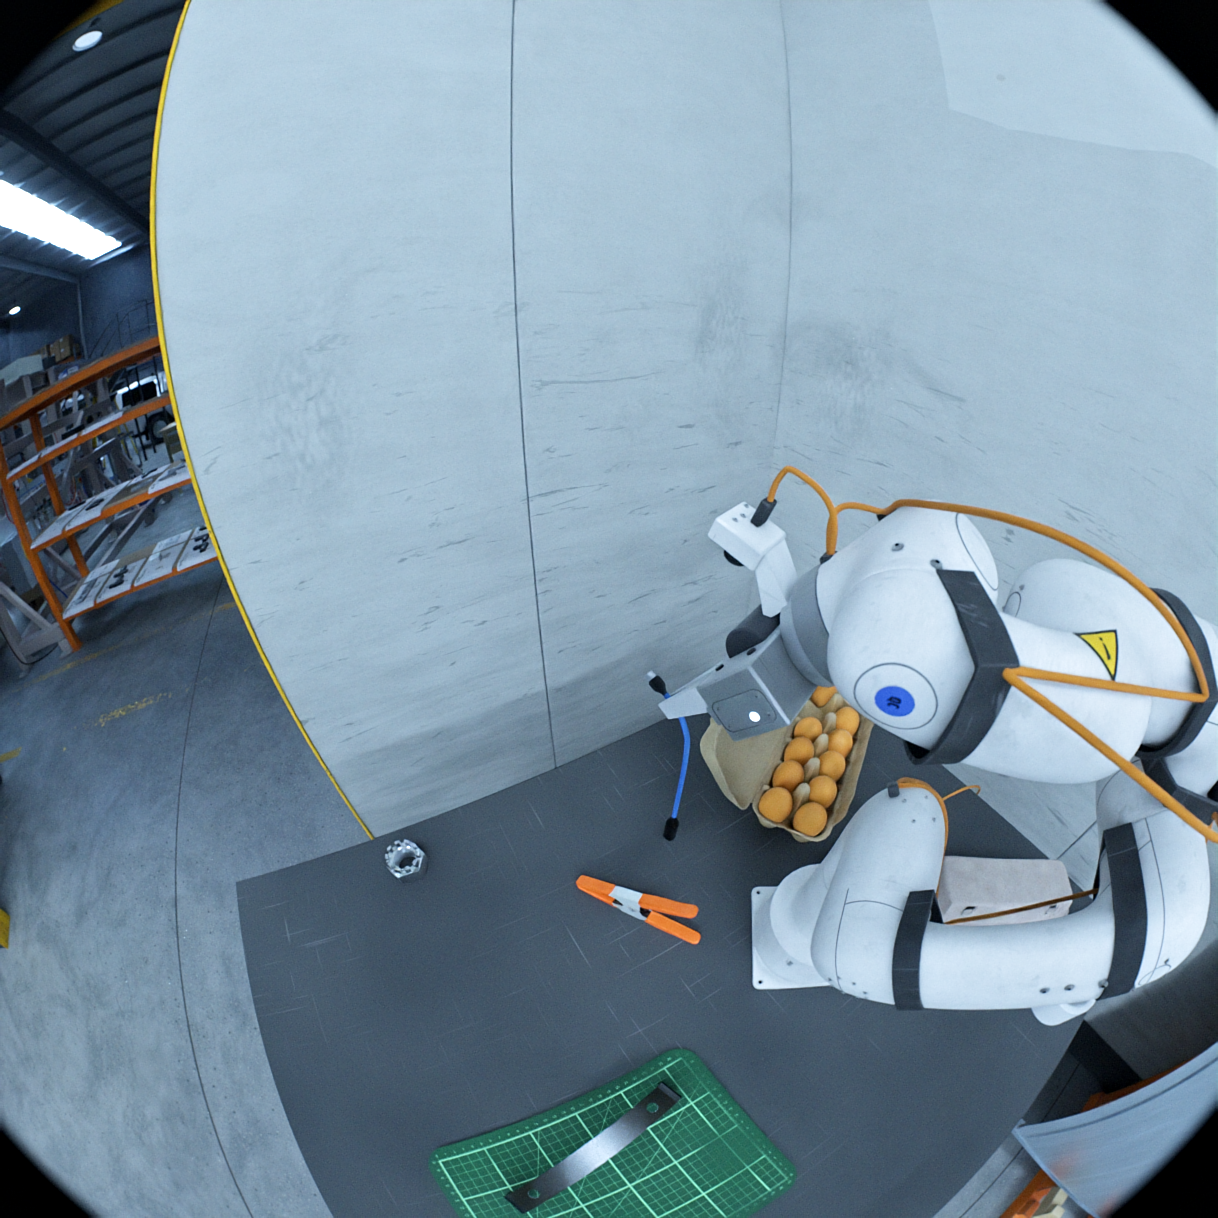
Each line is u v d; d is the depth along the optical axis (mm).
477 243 593
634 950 451
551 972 429
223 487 584
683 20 427
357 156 424
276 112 312
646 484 1001
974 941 165
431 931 460
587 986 416
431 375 677
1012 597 198
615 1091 314
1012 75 207
